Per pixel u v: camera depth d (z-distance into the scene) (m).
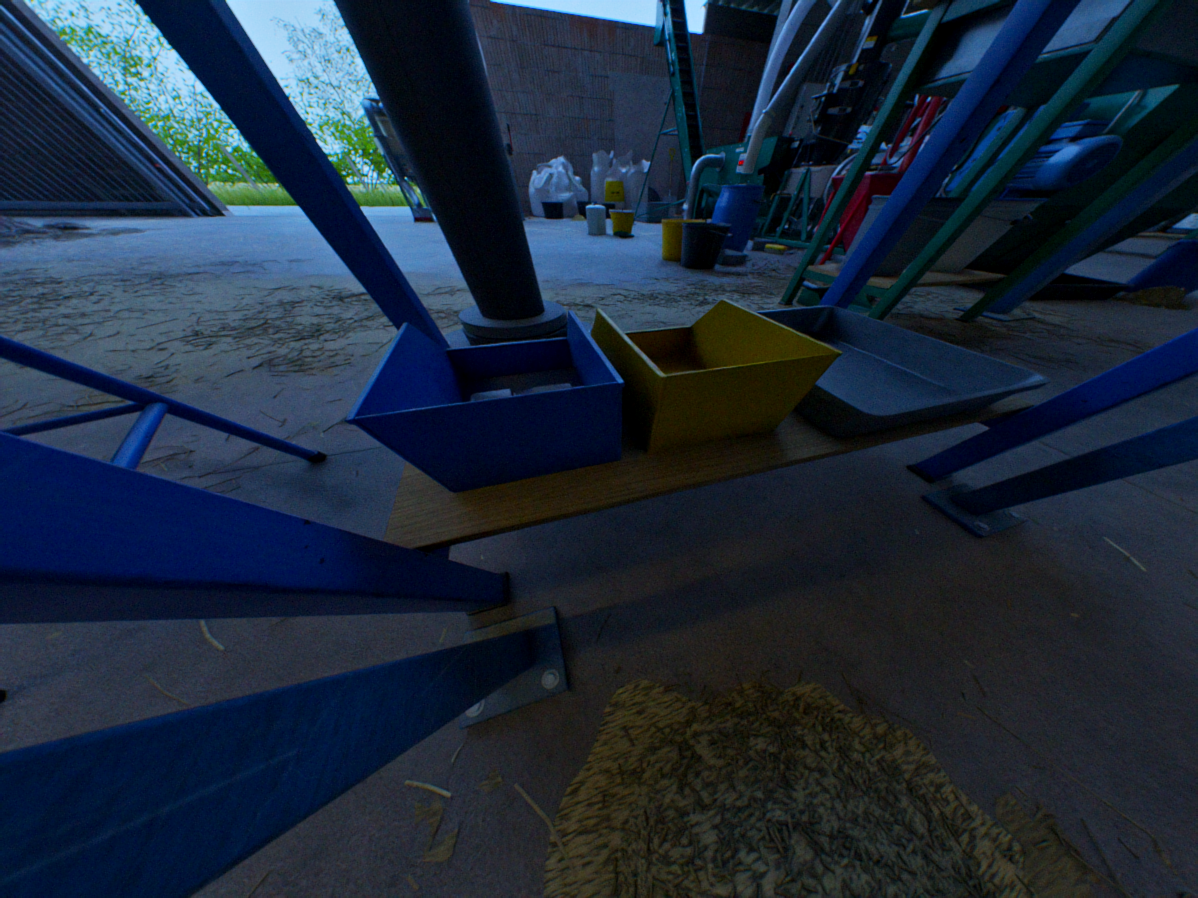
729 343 0.343
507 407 0.174
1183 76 0.611
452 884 0.194
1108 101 1.022
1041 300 1.344
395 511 0.231
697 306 1.197
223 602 0.102
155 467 0.477
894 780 0.226
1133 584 0.352
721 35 4.367
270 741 0.074
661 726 0.250
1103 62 0.487
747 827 0.184
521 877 0.196
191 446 0.517
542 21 3.825
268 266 1.698
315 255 1.995
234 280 1.434
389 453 0.510
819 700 0.266
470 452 0.203
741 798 0.199
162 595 0.085
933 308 1.219
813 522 0.413
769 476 0.480
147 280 1.412
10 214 3.985
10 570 0.061
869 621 0.318
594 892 0.191
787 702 0.264
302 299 1.200
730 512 0.424
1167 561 0.375
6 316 0.998
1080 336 0.991
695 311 1.146
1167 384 0.269
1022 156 0.588
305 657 0.287
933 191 0.391
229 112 0.200
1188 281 1.341
